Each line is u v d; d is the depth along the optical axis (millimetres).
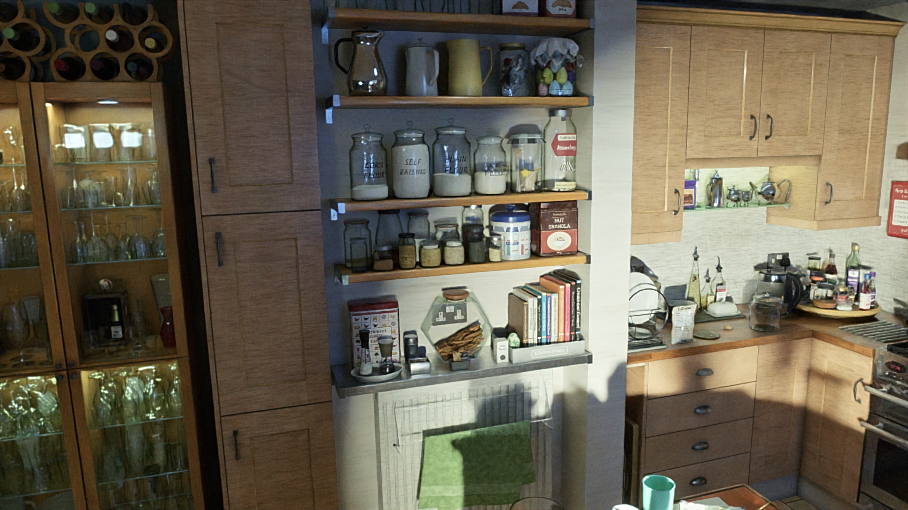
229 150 2096
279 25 2079
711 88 2774
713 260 3334
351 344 2325
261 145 2125
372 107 2209
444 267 2260
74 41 2279
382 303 2317
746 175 3310
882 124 3114
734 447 2942
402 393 2384
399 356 2379
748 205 3347
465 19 2130
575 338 2469
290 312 2248
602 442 2604
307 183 2186
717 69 2768
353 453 2499
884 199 3200
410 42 2303
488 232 2523
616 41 2324
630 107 2387
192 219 2506
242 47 2056
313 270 2242
